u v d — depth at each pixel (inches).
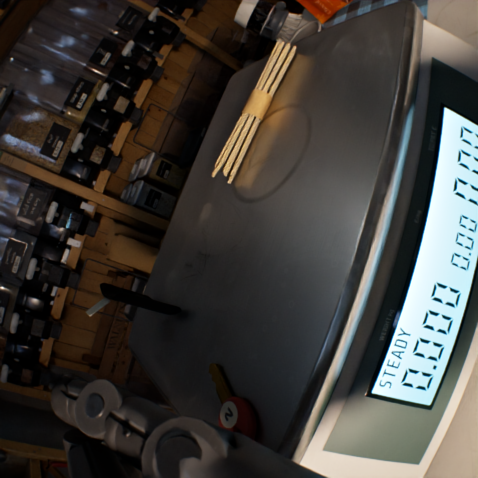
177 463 2.41
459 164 6.48
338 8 17.69
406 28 6.25
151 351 10.47
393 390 5.94
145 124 70.08
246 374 6.70
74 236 47.33
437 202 6.39
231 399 6.41
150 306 9.47
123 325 60.25
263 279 7.39
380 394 5.93
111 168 45.66
